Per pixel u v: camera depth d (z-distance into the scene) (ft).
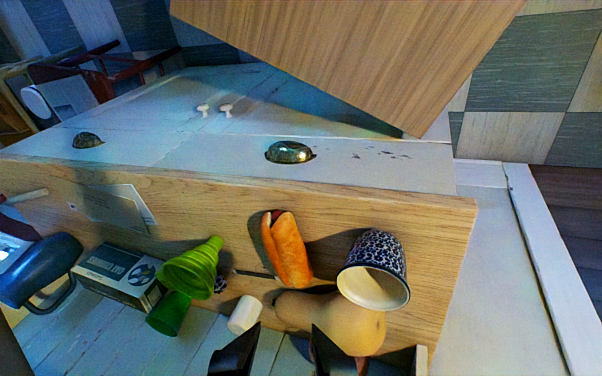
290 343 2.276
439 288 1.439
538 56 3.042
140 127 2.551
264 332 2.377
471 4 1.178
